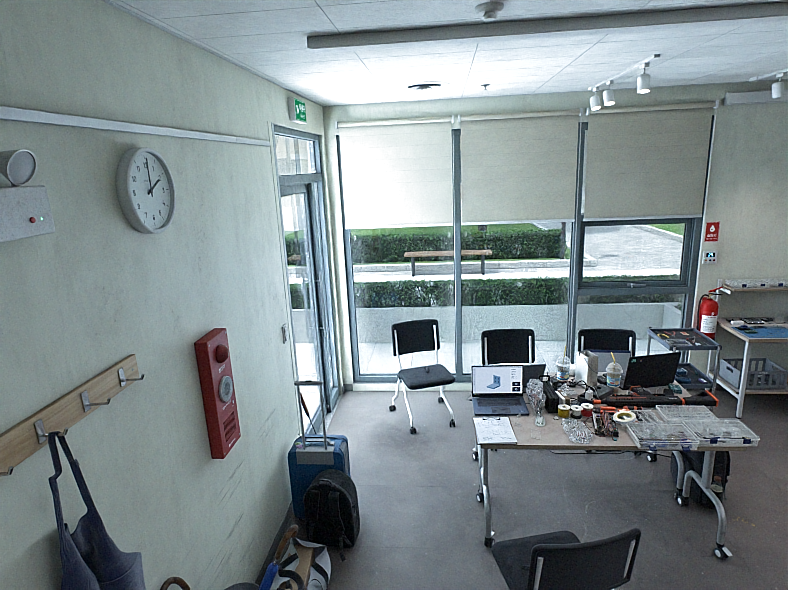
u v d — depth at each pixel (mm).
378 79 3250
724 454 3188
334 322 4929
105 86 1590
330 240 4725
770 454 3781
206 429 2211
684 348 3794
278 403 3166
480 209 4588
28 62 1294
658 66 3244
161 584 1842
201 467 2159
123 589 1459
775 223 4410
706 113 4226
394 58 2639
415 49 2455
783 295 4559
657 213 4458
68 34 1436
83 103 1491
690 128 4265
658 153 4335
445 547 3011
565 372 3436
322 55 2493
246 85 2750
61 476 1376
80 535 1383
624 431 2846
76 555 1333
